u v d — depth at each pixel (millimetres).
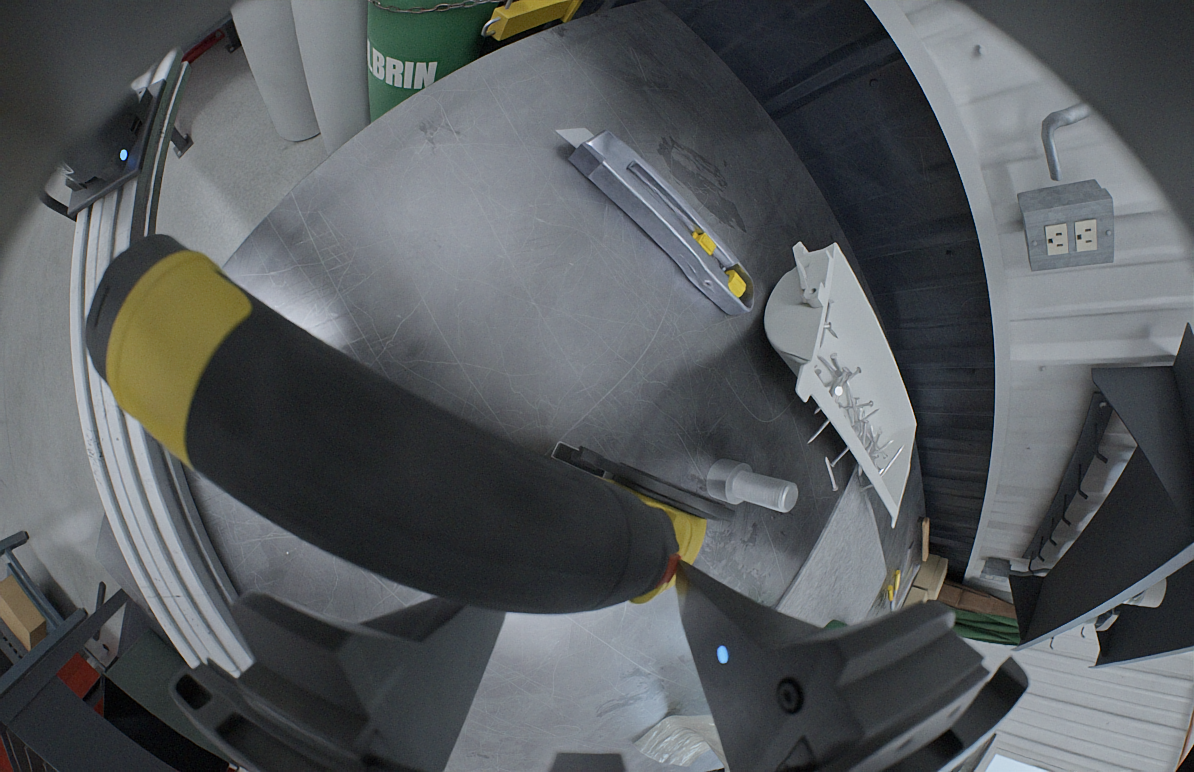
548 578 62
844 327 298
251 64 422
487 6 295
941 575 607
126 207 69
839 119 283
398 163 166
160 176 92
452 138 179
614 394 218
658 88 245
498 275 190
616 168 198
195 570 87
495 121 189
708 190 258
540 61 202
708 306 252
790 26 227
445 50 338
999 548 475
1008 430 331
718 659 65
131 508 70
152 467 82
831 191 366
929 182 250
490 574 56
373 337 163
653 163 237
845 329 299
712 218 258
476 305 185
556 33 207
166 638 352
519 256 195
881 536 440
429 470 56
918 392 479
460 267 182
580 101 214
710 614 74
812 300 224
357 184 157
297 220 143
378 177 162
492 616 85
